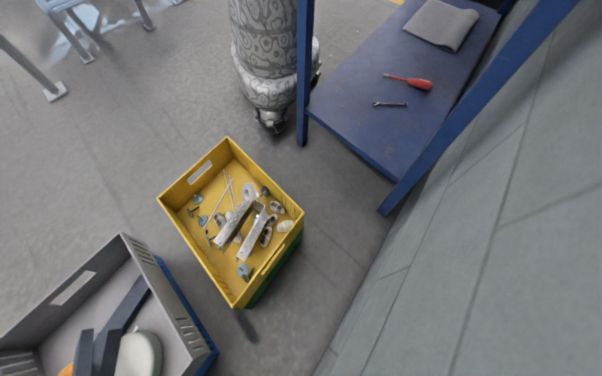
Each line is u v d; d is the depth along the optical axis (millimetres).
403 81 922
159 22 1561
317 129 1092
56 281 764
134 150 1030
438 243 351
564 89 268
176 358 564
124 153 1022
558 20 291
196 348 527
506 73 359
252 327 701
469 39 1069
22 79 1268
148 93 1214
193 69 1313
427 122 813
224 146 774
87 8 1653
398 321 322
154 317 606
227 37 1473
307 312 721
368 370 320
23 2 1695
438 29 1098
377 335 364
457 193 401
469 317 195
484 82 387
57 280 765
